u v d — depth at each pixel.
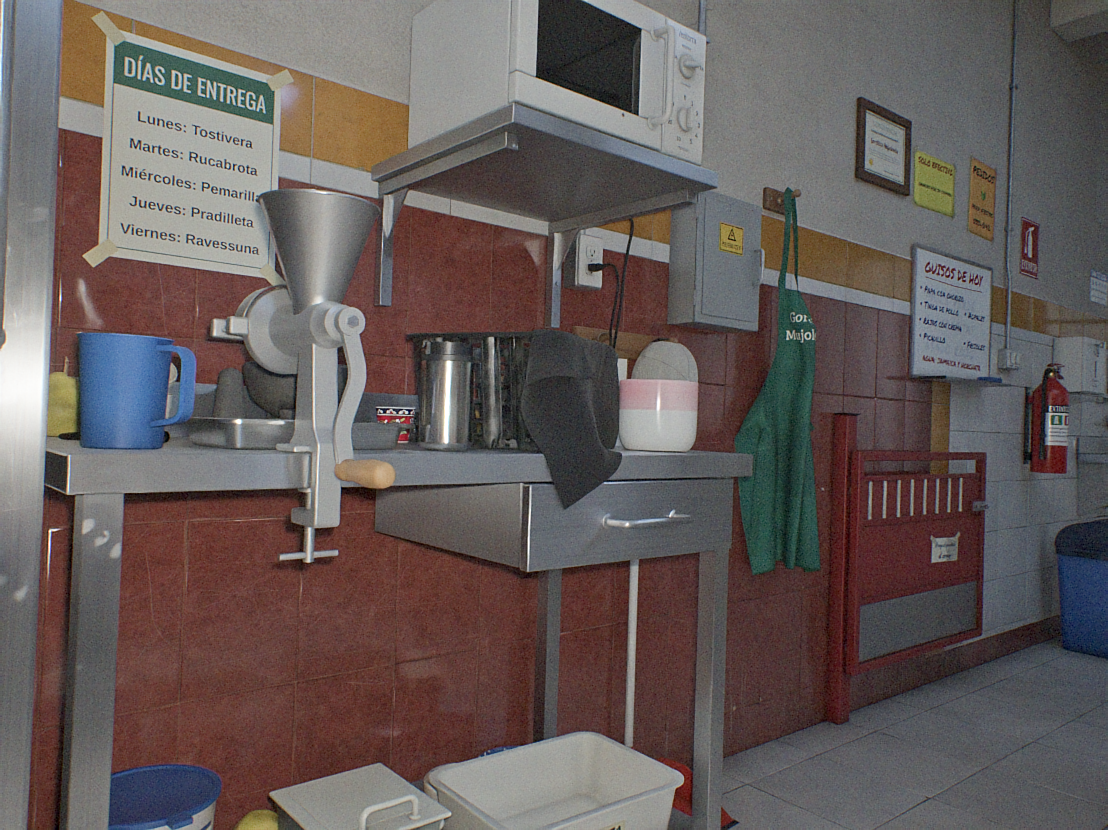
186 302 1.406
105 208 1.325
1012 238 3.580
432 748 1.728
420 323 1.698
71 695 0.846
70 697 0.849
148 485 0.852
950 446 3.217
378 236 1.622
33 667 0.707
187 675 1.414
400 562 1.674
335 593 1.585
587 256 1.918
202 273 1.422
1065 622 3.683
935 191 3.124
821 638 2.657
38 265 0.705
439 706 1.738
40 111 0.705
